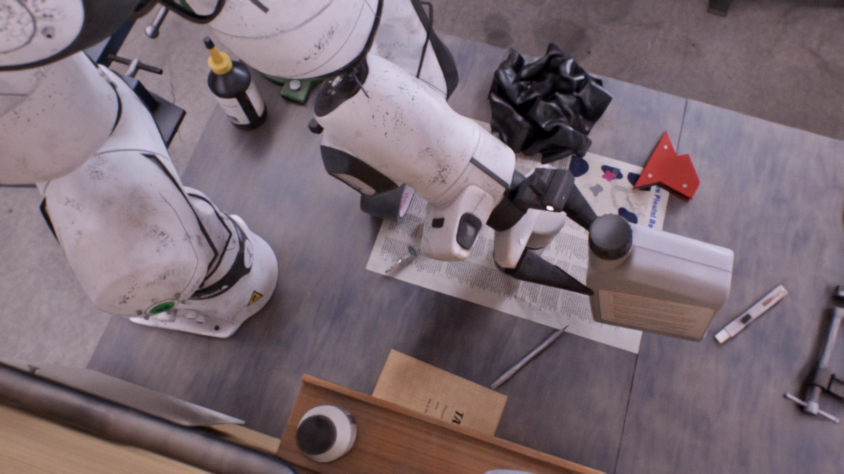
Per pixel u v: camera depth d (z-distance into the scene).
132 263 0.442
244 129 0.895
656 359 0.803
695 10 2.098
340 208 0.866
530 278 0.564
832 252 0.858
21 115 0.327
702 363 0.802
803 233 0.867
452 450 0.582
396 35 0.501
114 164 0.465
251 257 0.735
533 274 0.564
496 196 0.509
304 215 0.861
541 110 0.849
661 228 0.865
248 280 0.752
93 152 0.395
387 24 0.483
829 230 0.869
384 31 0.503
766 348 0.811
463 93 0.933
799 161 0.905
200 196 0.614
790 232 0.867
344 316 0.814
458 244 0.501
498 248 0.561
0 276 1.736
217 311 0.734
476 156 0.494
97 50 0.915
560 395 0.785
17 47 0.212
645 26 2.071
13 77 0.309
